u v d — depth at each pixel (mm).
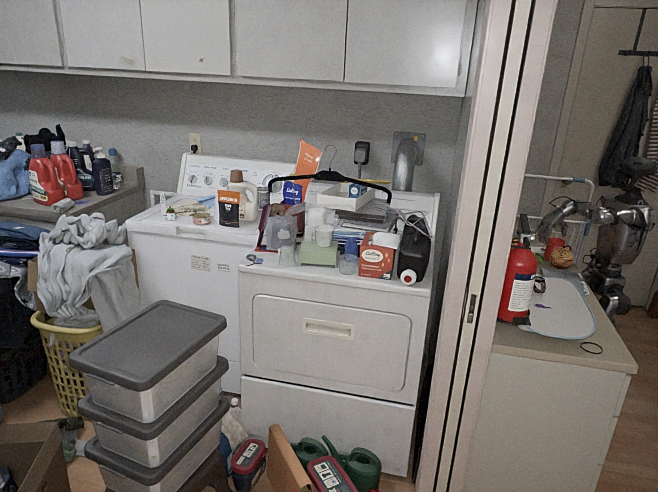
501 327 1772
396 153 2495
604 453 1718
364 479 1985
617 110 3298
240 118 2750
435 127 2534
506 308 1583
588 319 1702
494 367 1693
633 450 2337
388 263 1799
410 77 2168
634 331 3385
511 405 1730
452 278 1510
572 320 1727
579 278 2136
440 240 2737
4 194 2548
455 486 1784
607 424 1673
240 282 1933
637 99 3124
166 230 2292
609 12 3118
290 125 2700
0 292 2200
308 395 2037
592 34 3180
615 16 3119
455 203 1877
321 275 1840
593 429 1691
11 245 2376
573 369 1631
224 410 1798
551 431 1731
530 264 1520
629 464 2254
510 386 1705
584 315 1734
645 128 3299
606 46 3186
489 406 1751
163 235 2318
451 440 1718
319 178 1997
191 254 2319
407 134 2574
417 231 1856
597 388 1636
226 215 2282
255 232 2253
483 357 1579
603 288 2332
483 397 1744
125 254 2166
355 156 2587
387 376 1929
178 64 2382
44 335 2206
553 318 1748
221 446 2001
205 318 1716
